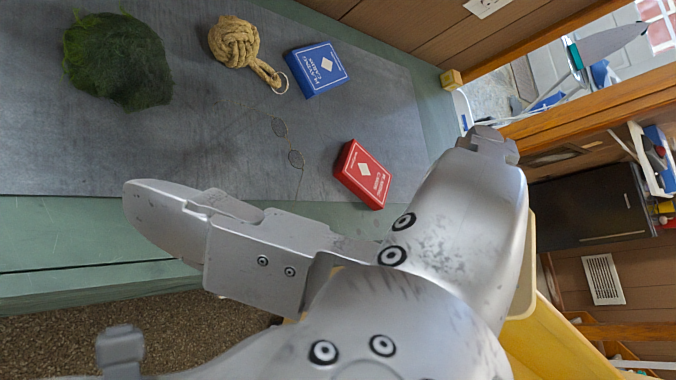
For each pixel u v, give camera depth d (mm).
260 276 123
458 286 96
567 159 2093
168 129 399
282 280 121
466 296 94
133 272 346
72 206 326
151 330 1110
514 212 114
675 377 2552
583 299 2947
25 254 297
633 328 1953
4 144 304
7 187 298
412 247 105
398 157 667
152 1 425
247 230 121
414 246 105
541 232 2689
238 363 69
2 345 894
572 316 2967
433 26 718
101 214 339
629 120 1501
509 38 800
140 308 1106
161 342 1119
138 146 374
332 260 121
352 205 559
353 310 76
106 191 344
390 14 664
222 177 426
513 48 832
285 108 518
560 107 1631
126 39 353
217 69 460
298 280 120
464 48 812
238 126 459
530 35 807
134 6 409
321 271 124
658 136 1649
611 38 1617
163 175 383
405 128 706
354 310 76
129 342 55
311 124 543
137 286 448
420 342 70
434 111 803
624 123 1582
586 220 2496
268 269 121
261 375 63
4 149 303
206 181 412
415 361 66
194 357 1169
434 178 127
